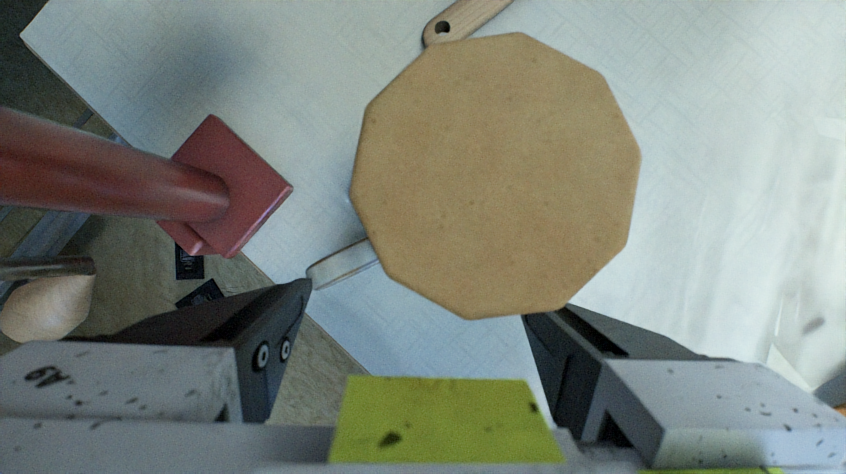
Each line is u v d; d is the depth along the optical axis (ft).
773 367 0.553
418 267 0.265
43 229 2.448
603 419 0.252
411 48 0.581
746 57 0.562
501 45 0.265
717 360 0.275
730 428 0.196
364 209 0.267
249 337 0.261
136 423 0.165
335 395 3.079
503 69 0.264
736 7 0.564
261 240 0.585
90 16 0.602
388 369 0.575
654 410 0.207
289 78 0.588
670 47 0.566
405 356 0.574
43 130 0.295
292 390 3.092
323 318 0.580
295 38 0.588
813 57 0.558
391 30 0.583
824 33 0.558
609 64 0.569
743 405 0.216
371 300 0.577
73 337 0.240
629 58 0.568
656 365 0.252
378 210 0.266
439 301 0.265
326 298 0.580
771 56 0.560
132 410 0.176
